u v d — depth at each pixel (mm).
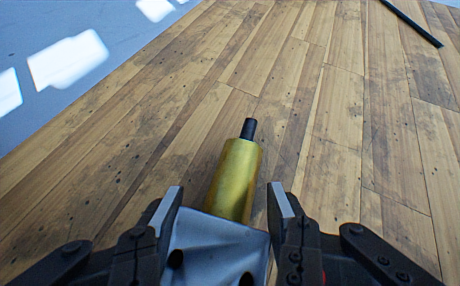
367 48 267
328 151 167
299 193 144
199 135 165
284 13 306
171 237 97
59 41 1170
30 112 870
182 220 102
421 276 64
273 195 109
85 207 127
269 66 227
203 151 157
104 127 162
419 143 180
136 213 127
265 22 285
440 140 184
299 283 56
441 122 198
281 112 188
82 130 159
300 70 227
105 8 1430
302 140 171
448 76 245
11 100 898
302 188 146
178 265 110
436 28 321
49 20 1285
